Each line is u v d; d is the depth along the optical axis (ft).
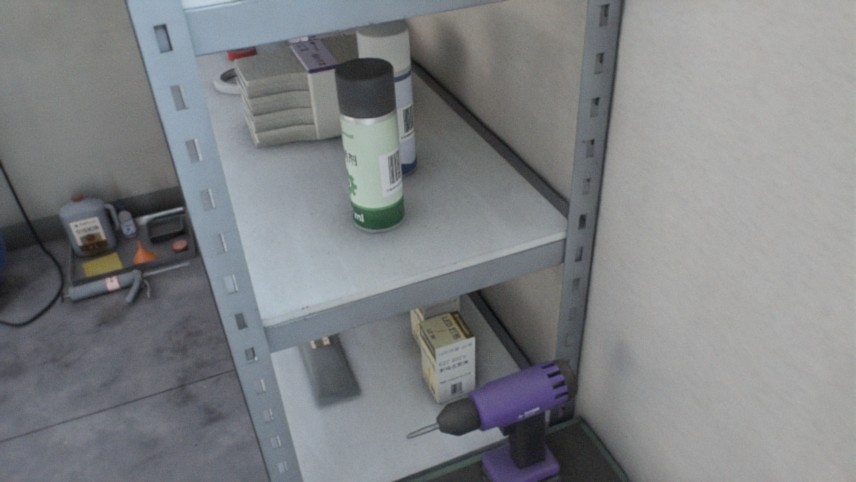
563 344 3.086
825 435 1.895
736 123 1.910
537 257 2.731
